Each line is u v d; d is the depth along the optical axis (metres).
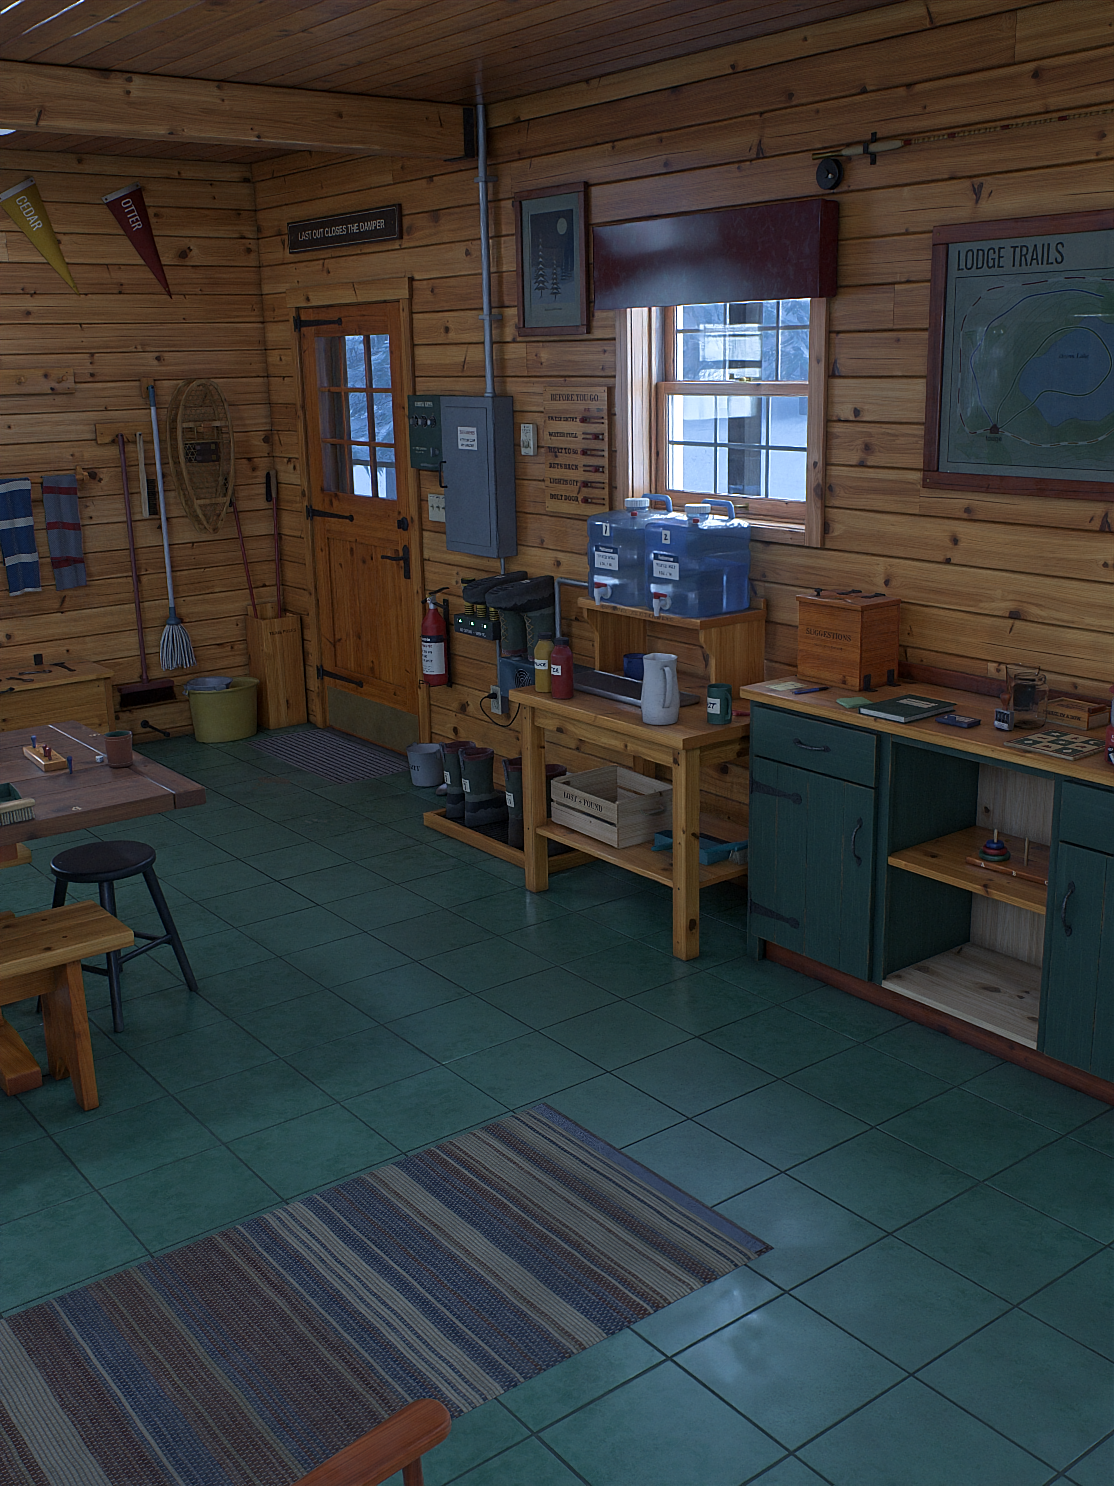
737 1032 4.032
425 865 5.403
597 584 4.888
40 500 6.706
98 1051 4.005
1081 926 3.516
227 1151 3.486
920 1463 2.468
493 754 5.678
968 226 3.909
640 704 4.666
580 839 4.909
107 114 4.662
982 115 3.842
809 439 4.488
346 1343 2.791
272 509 7.420
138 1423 2.593
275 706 7.412
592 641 5.556
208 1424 2.587
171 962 4.585
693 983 4.349
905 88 4.016
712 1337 2.793
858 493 4.398
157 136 4.829
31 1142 3.546
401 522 6.464
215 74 4.758
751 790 4.344
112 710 6.719
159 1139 3.546
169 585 7.086
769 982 4.345
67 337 6.636
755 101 4.450
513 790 5.383
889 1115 3.581
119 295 6.743
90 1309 2.908
